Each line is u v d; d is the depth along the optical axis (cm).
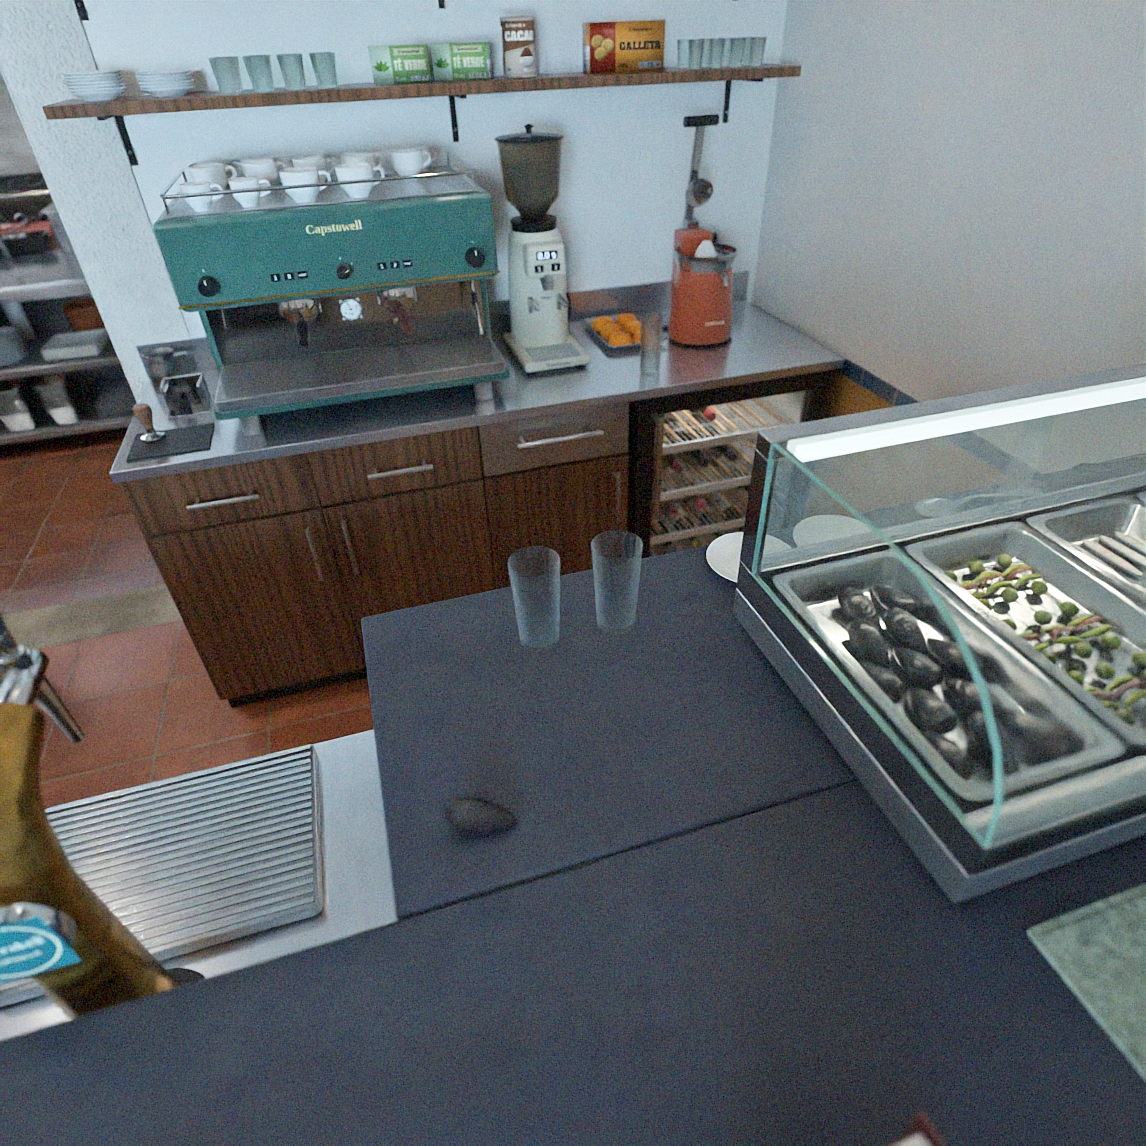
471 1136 49.4
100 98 164.8
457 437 192.2
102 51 172.2
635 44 191.6
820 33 198.6
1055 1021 53.9
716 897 62.4
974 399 80.2
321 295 169.6
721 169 231.2
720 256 216.8
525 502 210.4
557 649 87.8
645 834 67.5
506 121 205.7
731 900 62.2
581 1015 55.3
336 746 102.3
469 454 196.1
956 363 176.7
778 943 59.2
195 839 90.5
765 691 81.4
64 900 56.8
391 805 70.8
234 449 176.7
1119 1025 53.2
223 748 217.3
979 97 155.6
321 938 80.6
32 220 420.3
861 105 189.5
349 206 161.1
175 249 155.4
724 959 58.3
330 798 95.3
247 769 96.4
